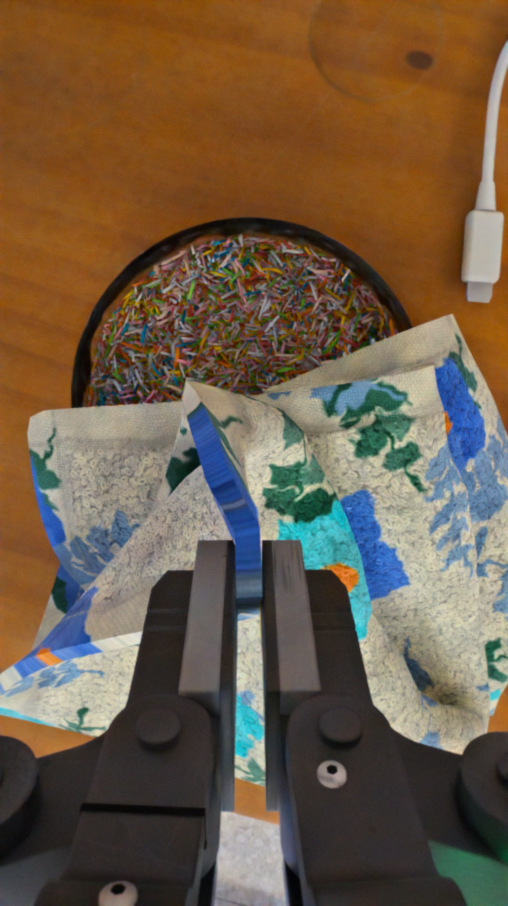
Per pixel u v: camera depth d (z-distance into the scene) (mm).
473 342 229
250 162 231
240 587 102
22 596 231
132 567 146
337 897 54
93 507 182
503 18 230
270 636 90
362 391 166
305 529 164
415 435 166
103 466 180
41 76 232
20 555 231
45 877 68
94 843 62
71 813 71
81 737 230
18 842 67
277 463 160
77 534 187
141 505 179
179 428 160
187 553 136
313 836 63
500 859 66
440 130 230
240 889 1026
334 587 106
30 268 232
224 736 84
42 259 232
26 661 154
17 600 231
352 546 166
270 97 231
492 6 230
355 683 88
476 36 230
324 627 98
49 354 231
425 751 78
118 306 196
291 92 231
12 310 232
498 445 195
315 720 76
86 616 145
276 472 161
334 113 230
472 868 68
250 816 230
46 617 220
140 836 63
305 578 102
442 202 230
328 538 163
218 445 109
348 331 195
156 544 144
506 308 229
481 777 69
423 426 166
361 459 168
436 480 169
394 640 191
